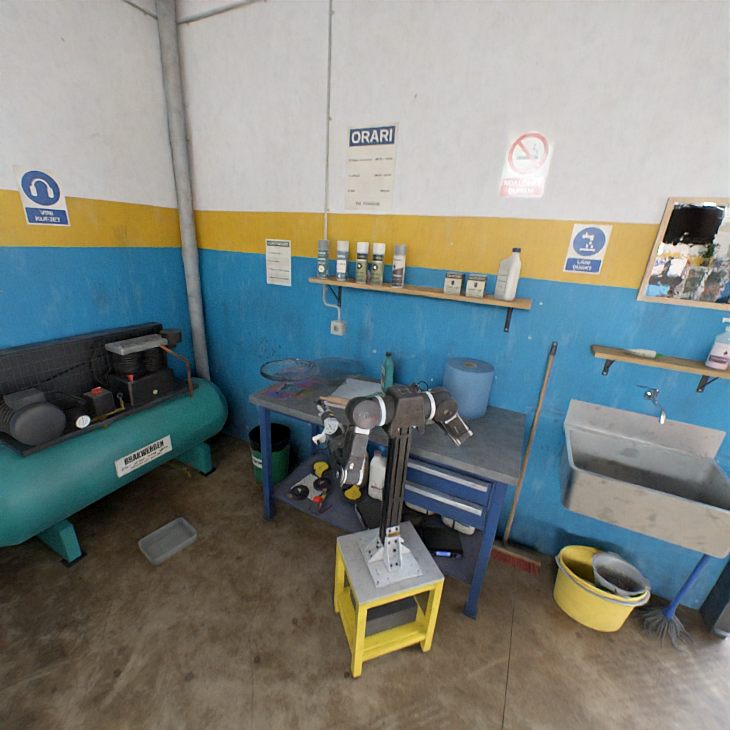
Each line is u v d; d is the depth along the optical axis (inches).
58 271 77.38
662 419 56.97
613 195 58.44
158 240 96.24
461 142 66.15
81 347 82.23
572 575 66.19
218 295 106.54
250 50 79.44
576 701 55.56
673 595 72.59
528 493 80.49
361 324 87.26
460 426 52.96
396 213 75.49
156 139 90.12
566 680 58.31
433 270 75.50
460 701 54.84
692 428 62.66
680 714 54.47
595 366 66.99
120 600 66.60
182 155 92.04
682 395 62.12
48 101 69.80
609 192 58.56
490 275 70.69
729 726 53.22
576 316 66.01
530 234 65.50
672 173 54.41
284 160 83.66
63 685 53.50
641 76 52.78
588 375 67.98
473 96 63.16
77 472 70.33
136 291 93.76
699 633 66.79
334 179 79.48
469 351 77.11
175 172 93.23
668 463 64.15
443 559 71.35
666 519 53.44
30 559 73.39
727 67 48.61
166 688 54.12
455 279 66.65
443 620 66.82
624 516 56.18
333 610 67.44
